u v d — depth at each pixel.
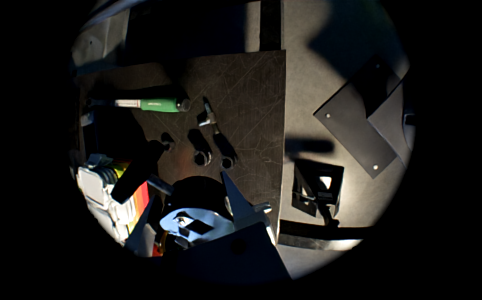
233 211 0.095
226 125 0.366
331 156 0.800
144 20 0.693
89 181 0.281
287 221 0.514
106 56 0.630
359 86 0.752
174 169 0.412
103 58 0.620
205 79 0.384
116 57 0.677
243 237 0.061
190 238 0.124
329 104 0.798
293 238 0.445
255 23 0.941
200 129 0.387
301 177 0.767
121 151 0.482
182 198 0.115
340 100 0.781
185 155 0.401
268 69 0.337
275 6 0.349
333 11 0.801
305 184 0.722
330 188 0.664
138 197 0.330
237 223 0.083
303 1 0.853
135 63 1.259
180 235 0.122
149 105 0.400
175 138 0.411
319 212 0.603
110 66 1.377
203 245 0.062
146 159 0.098
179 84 0.408
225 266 0.051
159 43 1.178
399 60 0.690
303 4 0.853
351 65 0.775
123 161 0.343
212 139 0.377
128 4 0.473
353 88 0.761
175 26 1.133
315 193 0.652
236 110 0.359
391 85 0.699
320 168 0.816
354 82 0.760
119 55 0.690
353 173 0.761
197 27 1.071
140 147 0.453
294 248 0.840
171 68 0.418
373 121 0.414
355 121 0.756
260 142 0.341
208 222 0.116
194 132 0.393
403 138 0.382
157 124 0.431
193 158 0.348
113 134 0.496
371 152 0.726
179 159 0.407
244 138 0.352
